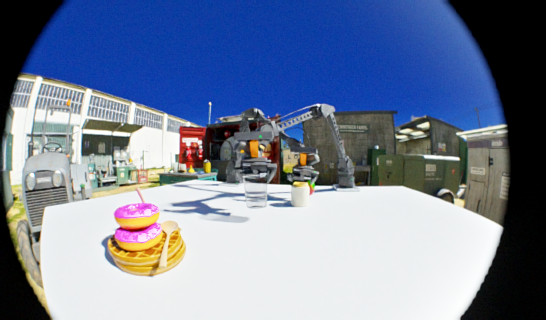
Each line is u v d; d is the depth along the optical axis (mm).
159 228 257
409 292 98
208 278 214
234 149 580
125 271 169
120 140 4941
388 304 101
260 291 189
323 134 5320
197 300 159
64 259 98
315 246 315
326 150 5318
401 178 1602
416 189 1486
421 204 431
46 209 202
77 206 371
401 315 68
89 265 136
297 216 519
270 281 213
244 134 490
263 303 164
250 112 997
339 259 250
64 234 166
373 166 4343
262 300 170
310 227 422
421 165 1441
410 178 1529
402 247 220
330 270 222
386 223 361
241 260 275
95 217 340
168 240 259
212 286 195
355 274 194
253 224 461
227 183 1153
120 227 215
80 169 1332
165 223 318
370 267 199
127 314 88
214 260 270
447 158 1198
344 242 312
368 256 234
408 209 421
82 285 82
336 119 5116
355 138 4920
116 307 89
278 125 645
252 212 573
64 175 441
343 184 912
